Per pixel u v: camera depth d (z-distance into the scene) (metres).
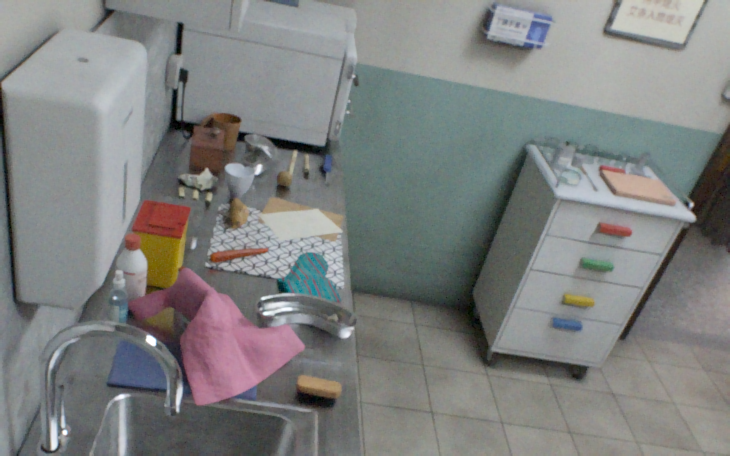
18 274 1.032
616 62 2.824
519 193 3.046
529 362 3.288
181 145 2.352
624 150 3.042
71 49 1.018
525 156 3.063
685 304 4.030
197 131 2.262
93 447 1.263
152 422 1.423
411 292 3.495
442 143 3.033
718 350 3.690
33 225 0.982
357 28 2.758
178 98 2.423
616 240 2.758
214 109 2.444
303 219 2.081
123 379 1.408
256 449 1.463
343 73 2.369
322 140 2.507
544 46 2.791
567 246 2.777
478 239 3.312
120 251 1.780
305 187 2.271
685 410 3.213
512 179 3.128
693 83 2.870
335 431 1.409
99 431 1.296
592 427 2.992
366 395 2.888
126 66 1.015
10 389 1.123
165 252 1.622
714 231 4.770
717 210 4.700
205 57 2.340
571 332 3.029
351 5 2.708
